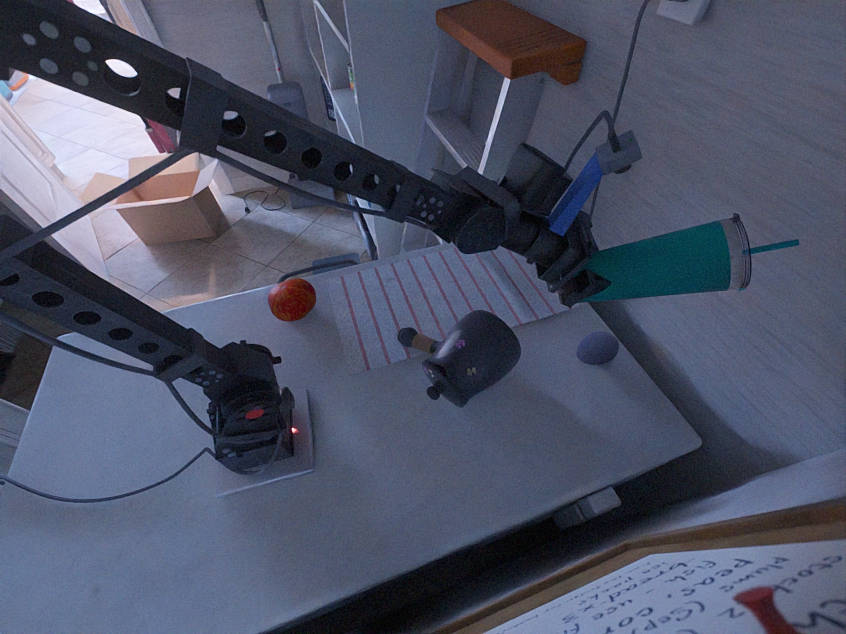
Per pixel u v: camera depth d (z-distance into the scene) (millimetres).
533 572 557
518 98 694
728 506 391
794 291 458
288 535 487
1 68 162
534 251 444
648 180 615
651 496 822
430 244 1433
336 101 1496
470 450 555
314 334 695
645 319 701
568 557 556
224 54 1912
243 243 2148
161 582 456
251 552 475
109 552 477
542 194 389
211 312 731
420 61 996
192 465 545
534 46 652
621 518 899
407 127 1128
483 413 592
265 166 2430
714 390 601
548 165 364
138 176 212
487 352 536
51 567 467
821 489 283
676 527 400
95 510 508
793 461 513
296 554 473
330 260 2043
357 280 779
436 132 977
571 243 422
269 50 1962
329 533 488
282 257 2068
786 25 400
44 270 234
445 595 858
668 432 570
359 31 898
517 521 499
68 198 2121
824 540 144
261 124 226
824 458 440
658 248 432
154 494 520
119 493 522
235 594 448
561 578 307
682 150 546
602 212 734
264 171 2453
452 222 373
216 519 500
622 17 581
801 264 444
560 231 434
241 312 731
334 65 1508
